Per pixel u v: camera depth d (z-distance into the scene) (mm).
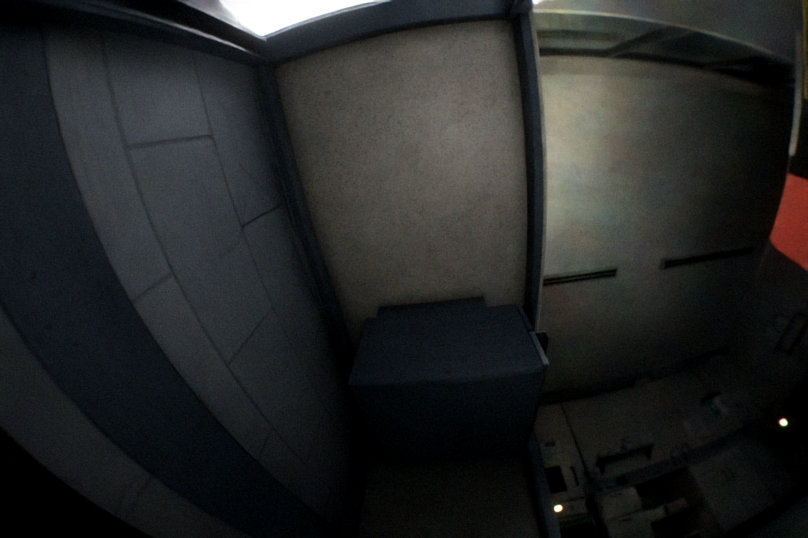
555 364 3423
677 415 2624
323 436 752
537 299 750
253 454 451
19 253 128
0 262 109
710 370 2950
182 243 381
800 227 342
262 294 592
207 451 318
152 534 200
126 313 246
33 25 95
